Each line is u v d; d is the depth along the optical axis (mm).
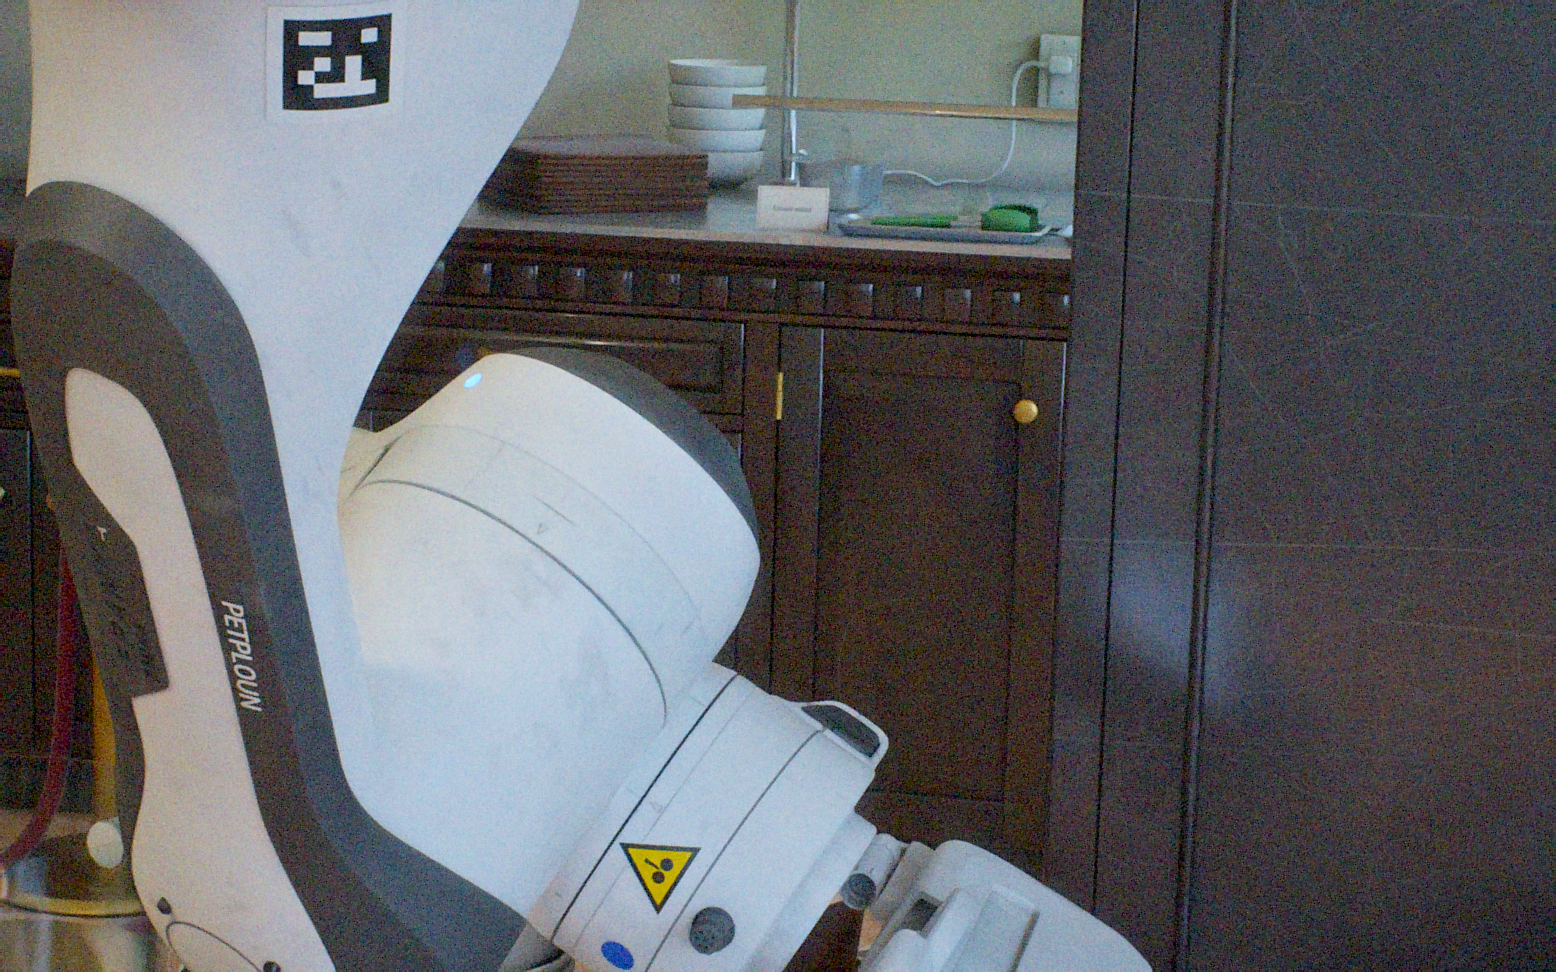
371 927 758
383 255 657
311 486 682
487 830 776
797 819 880
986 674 4323
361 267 654
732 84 4691
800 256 4239
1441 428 1107
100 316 651
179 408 656
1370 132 1094
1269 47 1095
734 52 4911
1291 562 1125
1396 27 1086
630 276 4308
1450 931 1137
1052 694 1151
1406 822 1133
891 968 845
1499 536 1110
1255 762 1139
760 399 4312
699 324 4307
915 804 4371
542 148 4435
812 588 4344
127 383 658
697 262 4284
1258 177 1104
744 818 877
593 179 4390
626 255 4294
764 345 4298
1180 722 1142
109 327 651
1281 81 1096
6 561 4574
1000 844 4360
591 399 815
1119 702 1145
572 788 796
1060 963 948
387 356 4397
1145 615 1137
